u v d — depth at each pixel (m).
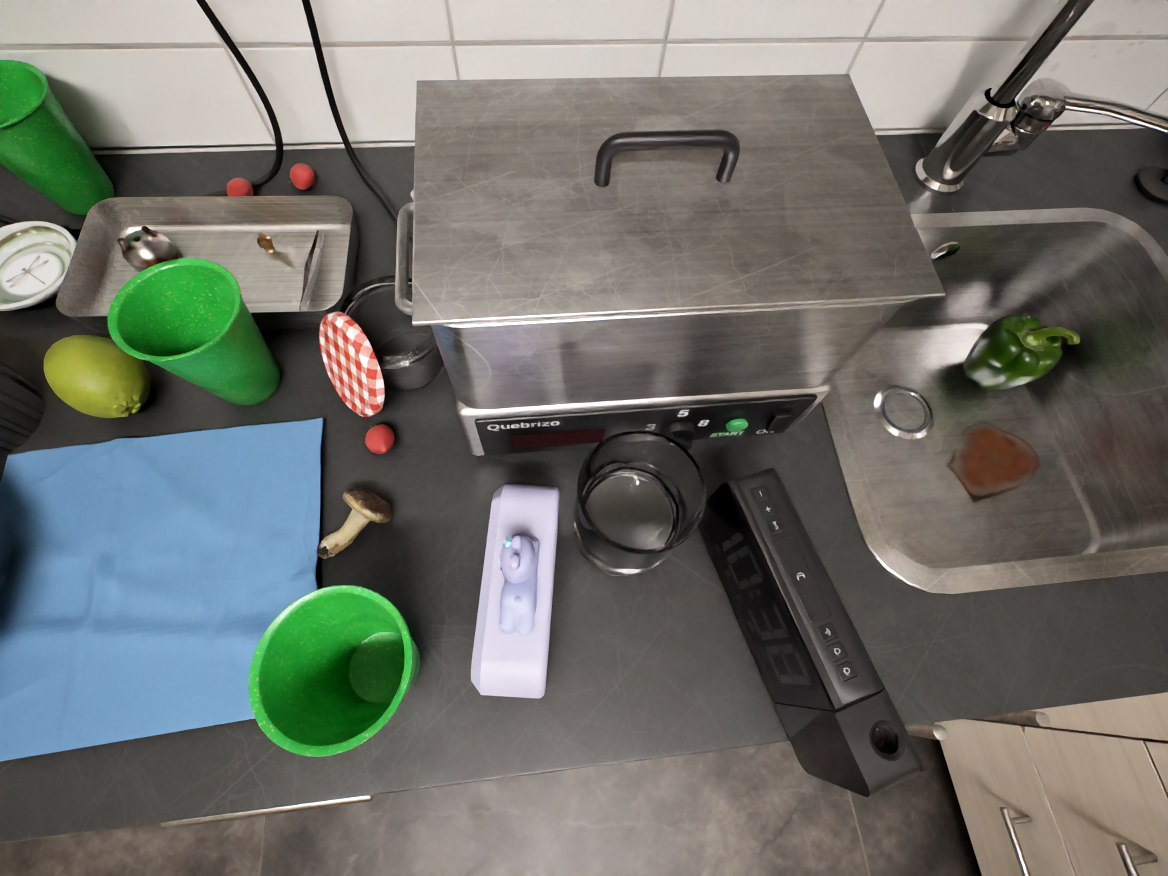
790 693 0.355
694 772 1.157
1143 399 0.592
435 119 0.316
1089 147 0.645
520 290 0.272
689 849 1.104
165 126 0.544
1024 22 0.537
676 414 0.393
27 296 0.478
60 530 0.405
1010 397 0.711
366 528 0.424
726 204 0.303
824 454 0.470
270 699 0.291
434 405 0.468
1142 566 0.444
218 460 0.432
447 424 0.462
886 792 1.162
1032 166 0.627
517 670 0.320
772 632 0.355
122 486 0.418
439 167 0.302
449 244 0.281
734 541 0.372
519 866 1.078
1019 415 0.701
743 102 0.337
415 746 0.369
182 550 0.401
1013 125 0.549
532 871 1.076
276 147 0.530
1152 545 0.574
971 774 1.034
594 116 0.324
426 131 0.312
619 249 0.286
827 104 0.340
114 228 0.508
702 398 0.383
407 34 0.490
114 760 0.357
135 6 0.449
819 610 0.328
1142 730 0.728
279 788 0.356
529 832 1.100
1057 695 0.404
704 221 0.297
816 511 0.450
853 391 0.702
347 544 0.409
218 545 0.405
